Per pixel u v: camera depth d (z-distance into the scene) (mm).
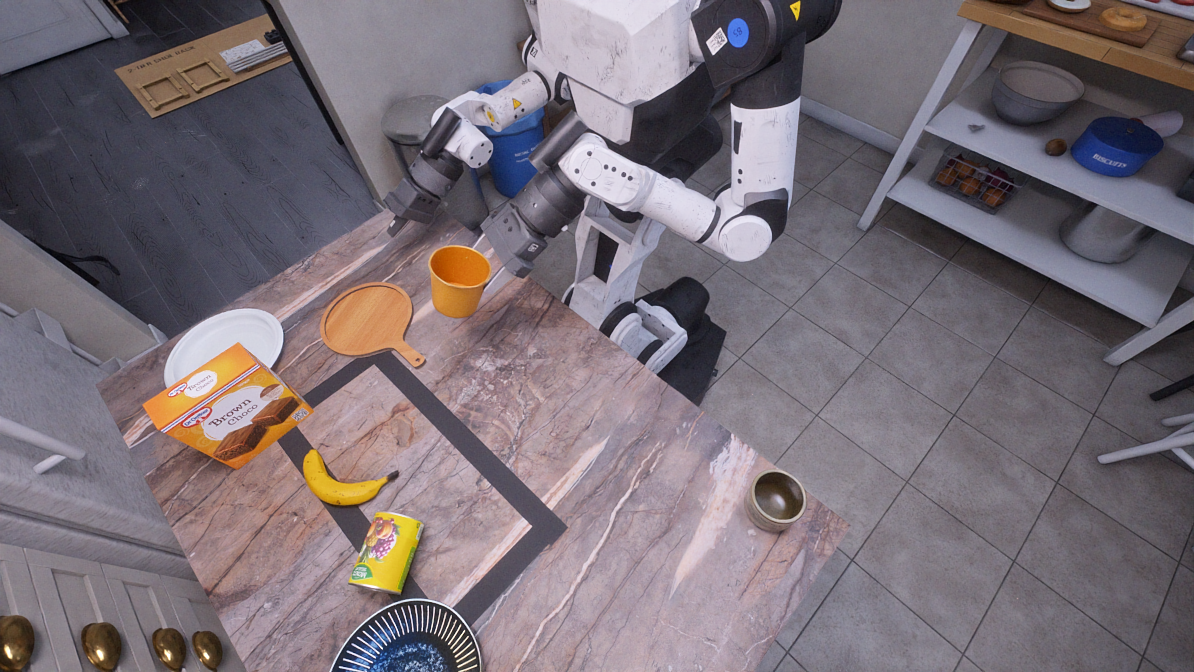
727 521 798
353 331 1019
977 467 1614
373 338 1008
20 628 728
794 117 656
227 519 823
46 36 3192
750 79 622
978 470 1609
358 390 950
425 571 770
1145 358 1815
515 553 781
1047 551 1471
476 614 736
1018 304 1963
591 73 738
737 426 1717
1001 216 1925
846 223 2235
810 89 2601
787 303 1999
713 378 1822
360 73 1819
